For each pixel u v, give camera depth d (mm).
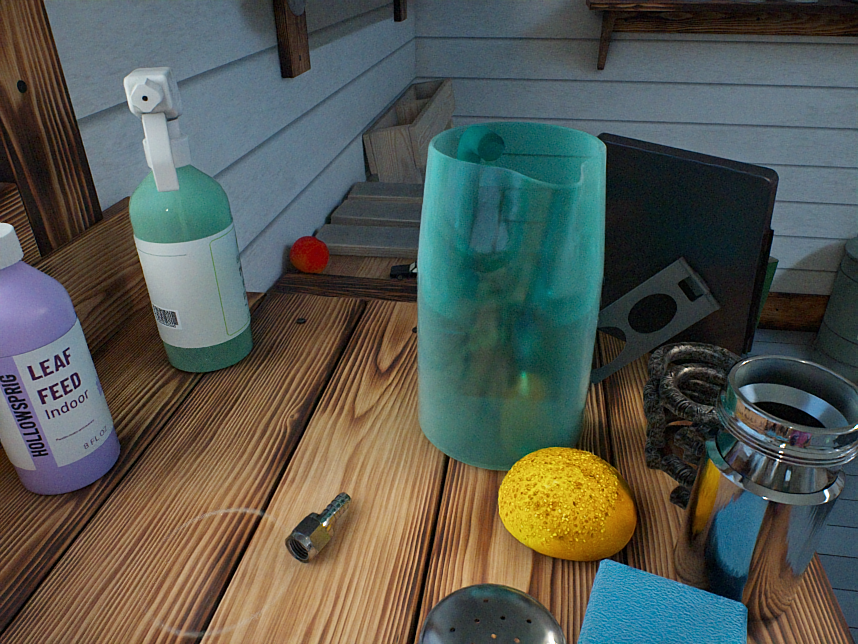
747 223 383
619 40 1809
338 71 1192
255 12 827
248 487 389
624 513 337
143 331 549
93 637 304
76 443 373
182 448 419
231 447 420
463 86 1944
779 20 1702
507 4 1809
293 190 1011
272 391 472
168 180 407
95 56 533
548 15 1806
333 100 1176
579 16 1795
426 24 1871
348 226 1119
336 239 1070
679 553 328
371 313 572
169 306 462
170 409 456
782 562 284
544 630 199
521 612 203
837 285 1897
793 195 1947
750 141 1888
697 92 1844
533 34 1838
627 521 337
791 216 1980
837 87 1777
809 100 1806
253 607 318
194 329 471
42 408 352
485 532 357
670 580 302
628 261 472
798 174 1913
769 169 362
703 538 303
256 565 340
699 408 337
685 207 409
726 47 1773
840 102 1795
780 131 1860
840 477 277
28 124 443
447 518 367
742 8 1549
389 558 343
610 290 504
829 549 1380
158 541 353
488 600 207
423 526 362
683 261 429
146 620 311
